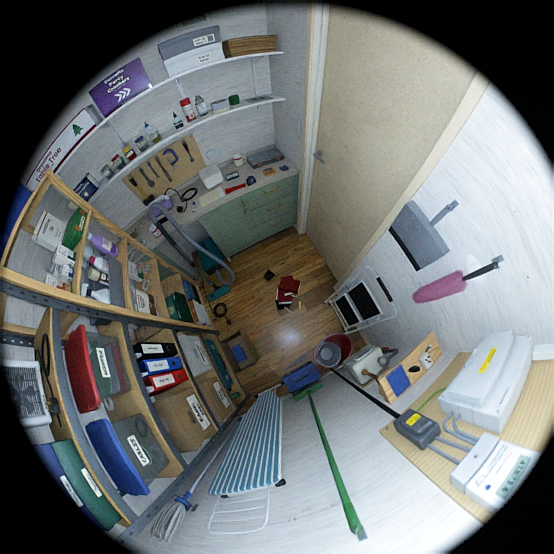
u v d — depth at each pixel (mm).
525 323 204
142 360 652
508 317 278
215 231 1369
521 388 130
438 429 282
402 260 761
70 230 314
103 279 549
